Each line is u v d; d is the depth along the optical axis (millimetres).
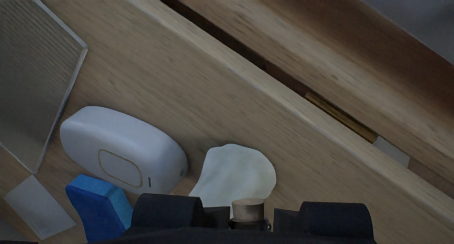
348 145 293
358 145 297
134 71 353
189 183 400
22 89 448
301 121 297
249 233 91
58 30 369
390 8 263
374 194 300
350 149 292
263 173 327
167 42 318
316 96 310
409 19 261
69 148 397
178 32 309
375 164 290
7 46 418
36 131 482
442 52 262
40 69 412
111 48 352
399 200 293
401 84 320
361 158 290
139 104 373
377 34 360
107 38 348
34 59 408
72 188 469
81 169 486
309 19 335
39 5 360
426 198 286
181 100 345
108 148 365
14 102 473
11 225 702
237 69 305
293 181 332
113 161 372
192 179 395
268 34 303
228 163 320
